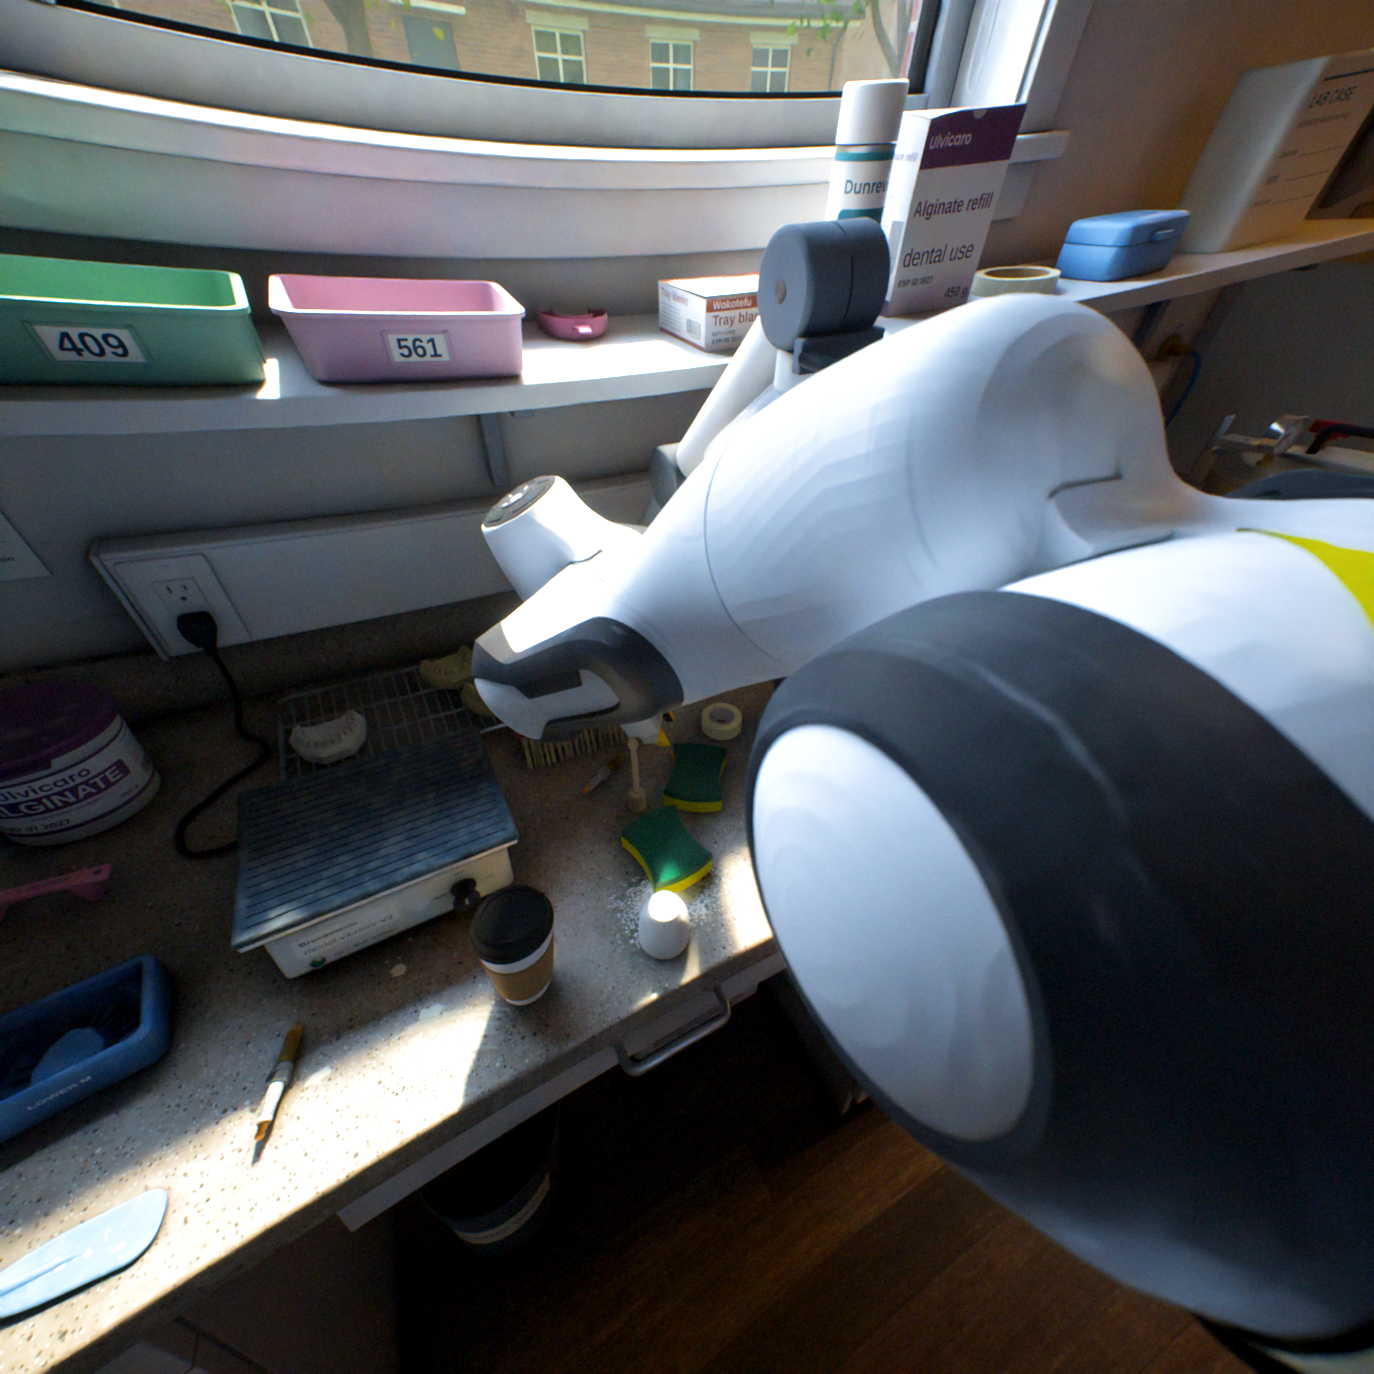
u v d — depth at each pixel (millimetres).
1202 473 1187
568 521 481
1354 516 155
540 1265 1192
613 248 810
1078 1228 97
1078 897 84
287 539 796
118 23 683
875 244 431
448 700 865
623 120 863
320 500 827
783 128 952
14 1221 509
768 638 240
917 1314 1166
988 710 94
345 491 833
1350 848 84
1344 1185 80
